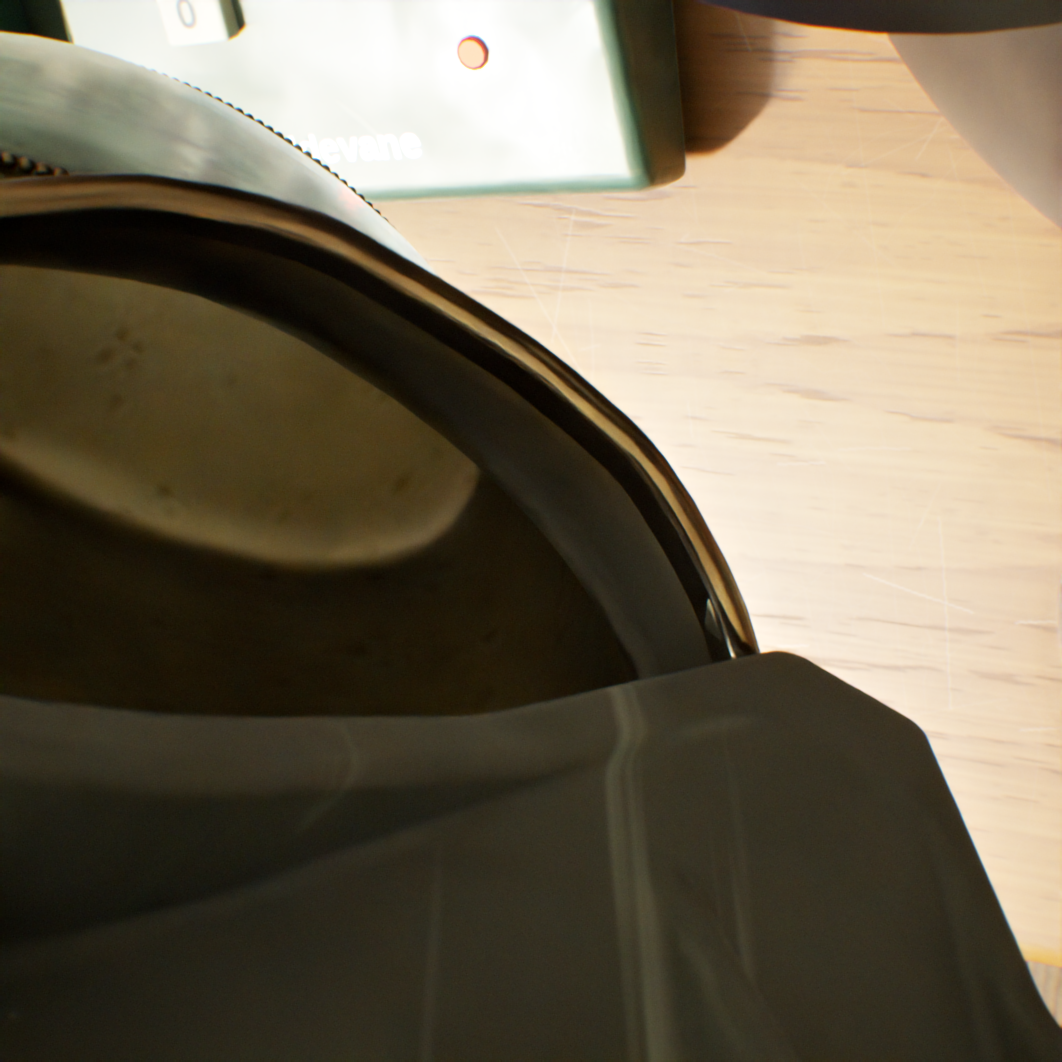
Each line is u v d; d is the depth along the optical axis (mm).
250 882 77
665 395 388
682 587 127
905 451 365
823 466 375
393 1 359
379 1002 77
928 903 109
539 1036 82
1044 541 356
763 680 118
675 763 104
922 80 252
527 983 84
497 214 396
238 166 162
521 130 360
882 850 110
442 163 371
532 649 197
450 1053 78
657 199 378
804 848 106
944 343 356
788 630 387
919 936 106
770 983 94
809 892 103
